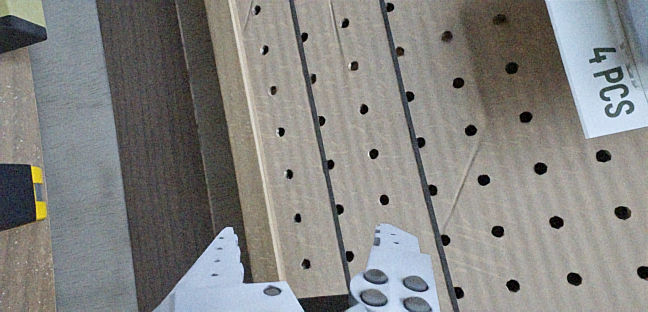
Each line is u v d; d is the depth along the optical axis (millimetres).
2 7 292
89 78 342
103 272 323
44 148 349
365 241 231
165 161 314
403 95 231
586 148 204
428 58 229
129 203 320
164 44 323
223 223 297
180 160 311
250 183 248
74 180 338
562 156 207
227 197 298
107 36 339
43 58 357
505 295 209
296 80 251
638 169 198
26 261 314
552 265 204
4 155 317
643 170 197
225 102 257
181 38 319
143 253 313
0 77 330
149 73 325
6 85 332
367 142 235
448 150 222
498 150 215
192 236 302
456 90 223
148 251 312
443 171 222
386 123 233
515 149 213
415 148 227
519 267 208
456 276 216
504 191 213
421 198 224
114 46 336
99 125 336
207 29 314
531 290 206
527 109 213
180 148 311
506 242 211
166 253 307
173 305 100
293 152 248
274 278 239
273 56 257
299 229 243
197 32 316
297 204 245
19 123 332
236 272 131
